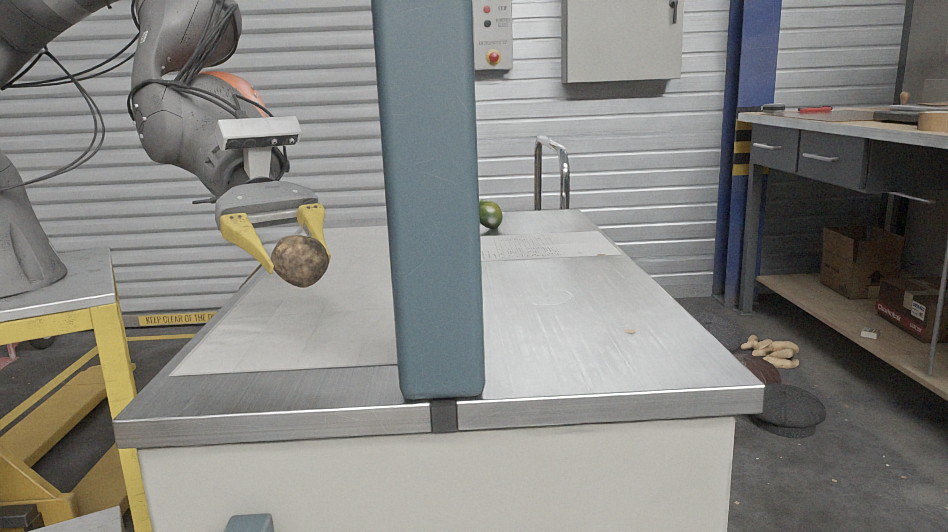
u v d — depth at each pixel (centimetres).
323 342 77.2
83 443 219.2
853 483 182.2
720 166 319.0
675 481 66.3
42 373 276.0
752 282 307.6
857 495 177.1
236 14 94.4
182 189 306.1
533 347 73.7
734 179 305.8
